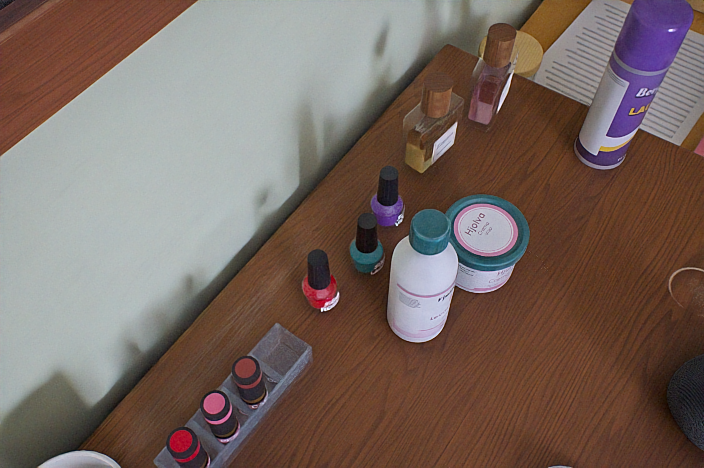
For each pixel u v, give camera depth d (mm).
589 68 930
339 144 691
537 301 585
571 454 515
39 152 368
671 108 890
